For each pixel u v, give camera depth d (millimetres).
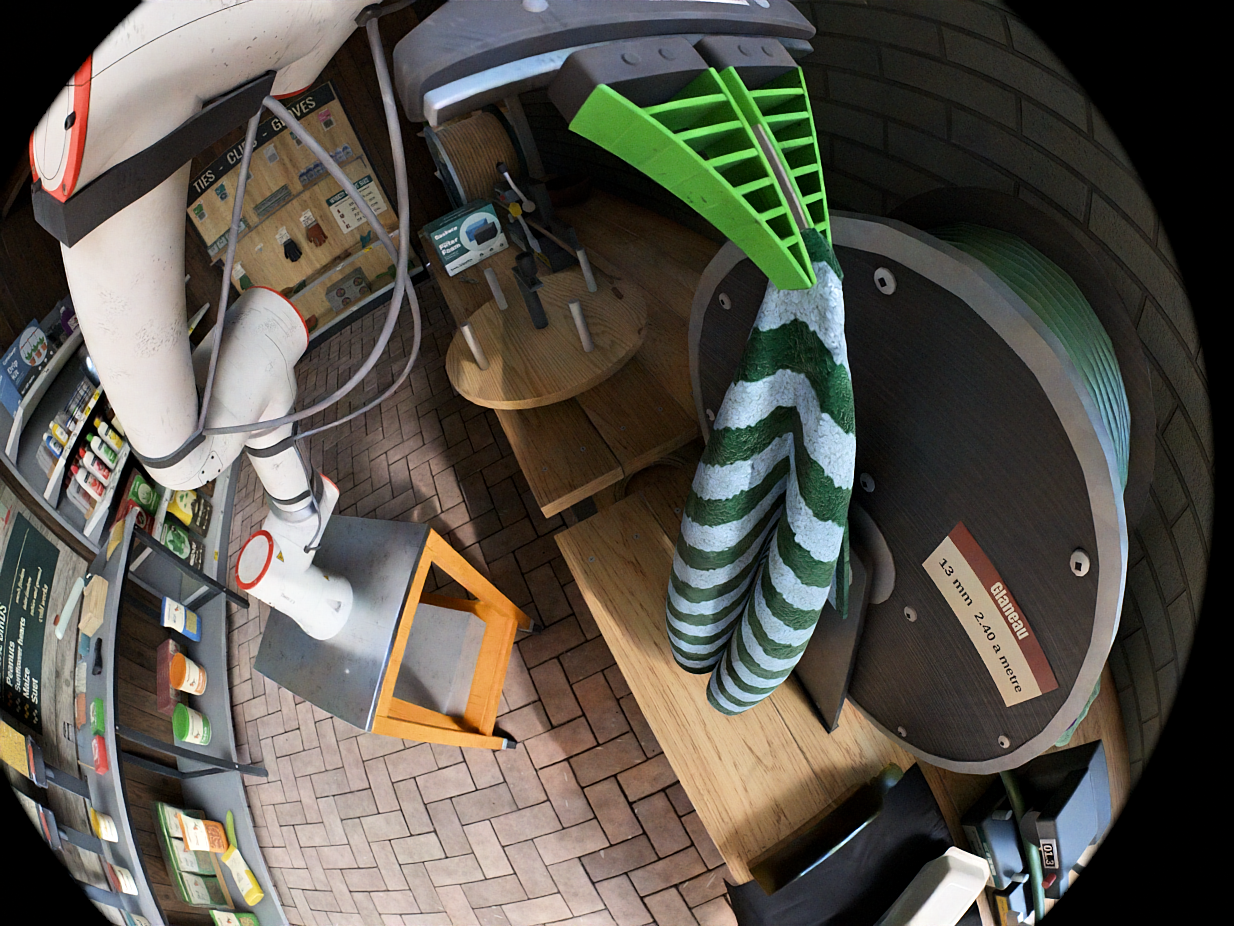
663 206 1074
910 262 112
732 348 293
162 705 1119
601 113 75
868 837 268
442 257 1131
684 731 421
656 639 492
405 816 1056
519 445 720
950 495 146
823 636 311
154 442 201
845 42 261
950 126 229
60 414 1001
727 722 413
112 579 898
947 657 172
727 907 694
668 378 721
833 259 93
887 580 218
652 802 968
